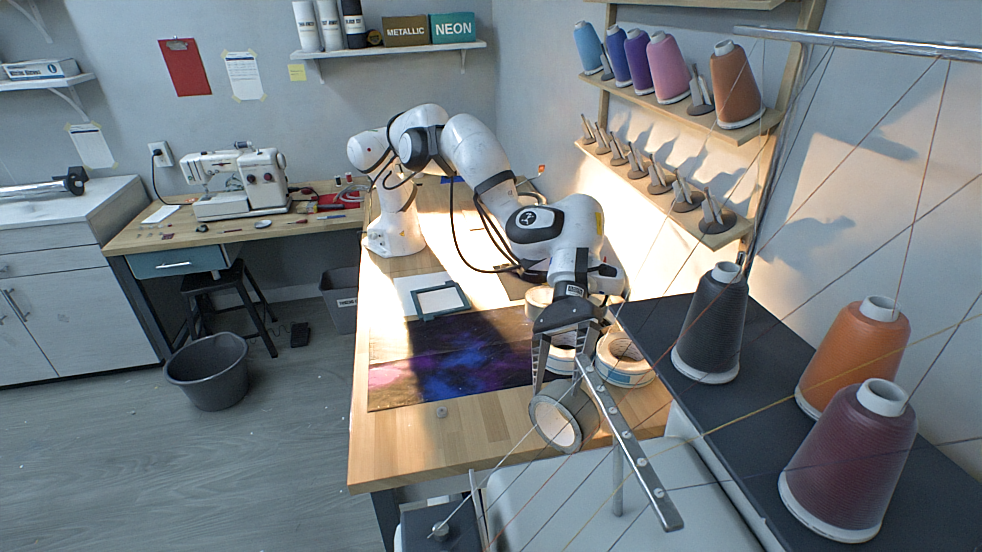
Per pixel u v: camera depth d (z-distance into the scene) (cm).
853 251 61.3
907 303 55.4
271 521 174.4
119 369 247.0
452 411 96.3
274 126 249.1
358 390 102.4
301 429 210.8
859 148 58.7
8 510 182.6
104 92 227.4
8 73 205.4
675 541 36.2
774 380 46.9
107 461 200.3
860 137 58.3
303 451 200.6
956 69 47.5
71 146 236.1
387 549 97.0
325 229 215.0
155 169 248.6
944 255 50.9
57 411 226.4
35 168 237.9
